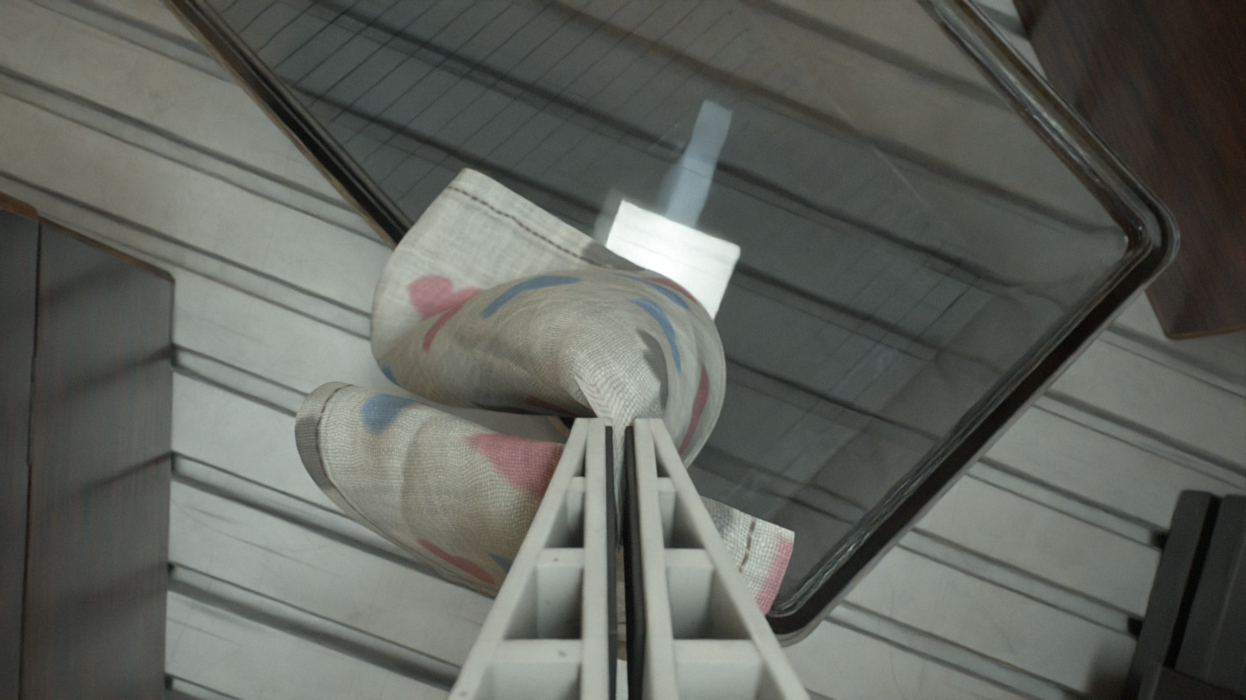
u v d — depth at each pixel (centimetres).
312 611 35.5
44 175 36.1
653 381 13.1
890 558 38.0
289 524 35.7
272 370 36.2
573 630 9.8
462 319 19.8
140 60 37.0
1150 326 40.3
